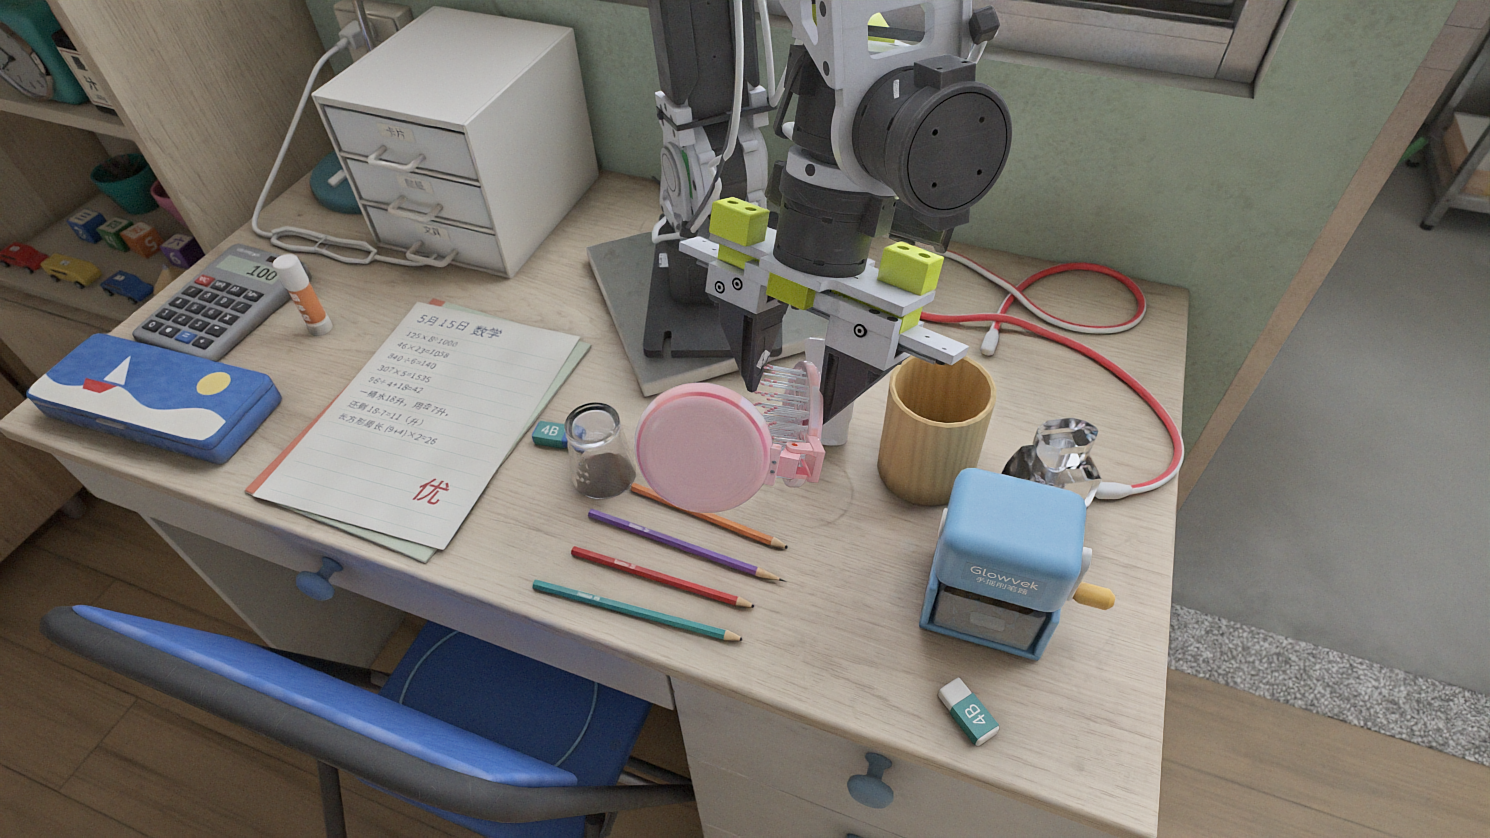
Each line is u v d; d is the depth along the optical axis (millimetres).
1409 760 1247
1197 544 1495
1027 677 593
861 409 760
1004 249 903
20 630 1429
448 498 698
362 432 747
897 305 472
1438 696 1309
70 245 1275
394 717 591
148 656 523
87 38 788
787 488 704
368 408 766
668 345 791
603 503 698
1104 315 834
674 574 653
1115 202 821
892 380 643
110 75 816
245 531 777
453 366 798
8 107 927
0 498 1384
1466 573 1447
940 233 534
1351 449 1627
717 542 671
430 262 875
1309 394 1721
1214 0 722
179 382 753
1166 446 725
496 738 862
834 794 720
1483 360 1774
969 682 592
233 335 821
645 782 854
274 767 1272
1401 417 1676
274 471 719
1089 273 876
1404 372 1755
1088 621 620
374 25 948
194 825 1220
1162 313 834
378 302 867
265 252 893
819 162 468
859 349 497
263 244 934
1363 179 727
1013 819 620
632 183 998
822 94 448
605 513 683
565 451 734
